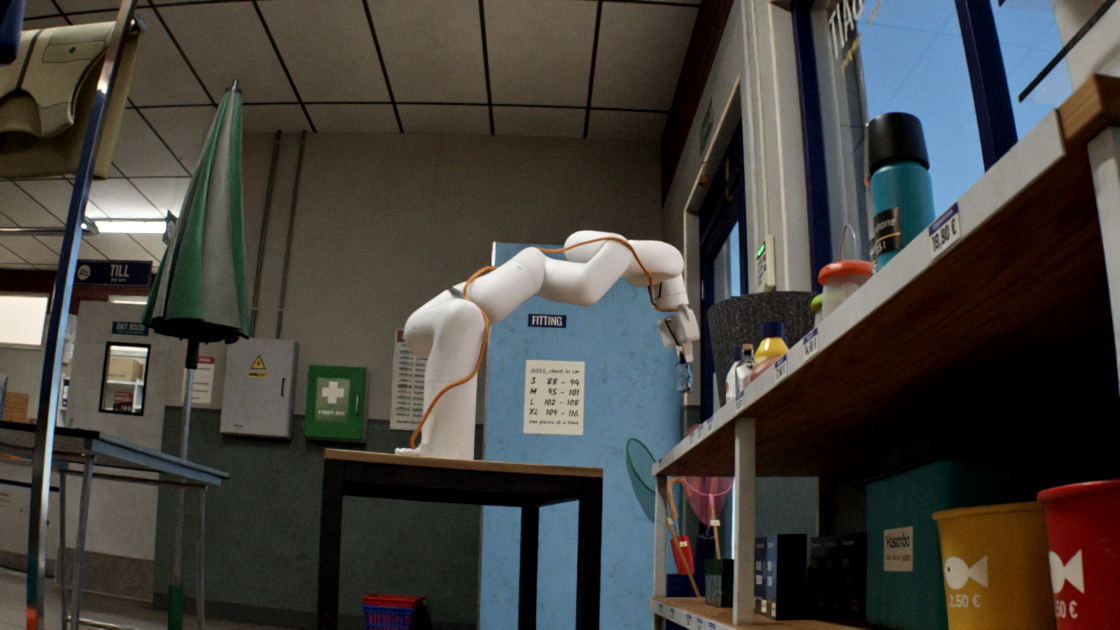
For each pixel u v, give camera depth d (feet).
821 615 4.481
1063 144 1.396
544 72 17.039
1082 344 2.776
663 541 7.037
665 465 6.380
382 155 19.462
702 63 14.369
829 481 7.217
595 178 19.530
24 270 29.820
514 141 19.673
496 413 15.480
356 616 16.936
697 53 14.899
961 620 2.345
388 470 4.543
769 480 9.224
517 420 15.466
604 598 14.753
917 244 2.067
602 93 17.795
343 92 17.789
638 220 19.327
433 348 5.427
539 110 18.560
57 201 23.262
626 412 15.585
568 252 6.467
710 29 13.626
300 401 18.008
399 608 15.319
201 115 18.571
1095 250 1.889
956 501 2.822
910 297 2.309
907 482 3.209
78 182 4.771
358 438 17.388
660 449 15.446
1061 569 1.706
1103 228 1.328
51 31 5.340
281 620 16.818
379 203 19.173
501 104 18.300
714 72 13.253
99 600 16.481
